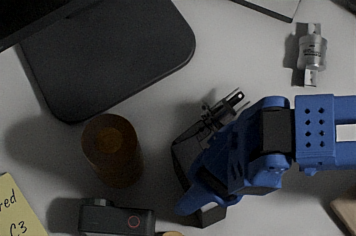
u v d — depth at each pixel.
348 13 0.928
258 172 0.661
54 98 0.902
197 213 0.845
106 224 0.836
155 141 0.900
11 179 0.888
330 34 0.923
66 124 0.908
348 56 0.916
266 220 0.877
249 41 0.923
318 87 0.909
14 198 0.883
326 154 0.633
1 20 0.727
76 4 0.780
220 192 0.734
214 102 0.908
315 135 0.639
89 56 0.912
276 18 0.927
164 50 0.911
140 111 0.909
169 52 0.911
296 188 0.884
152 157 0.896
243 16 0.930
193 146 0.790
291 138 0.645
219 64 0.918
